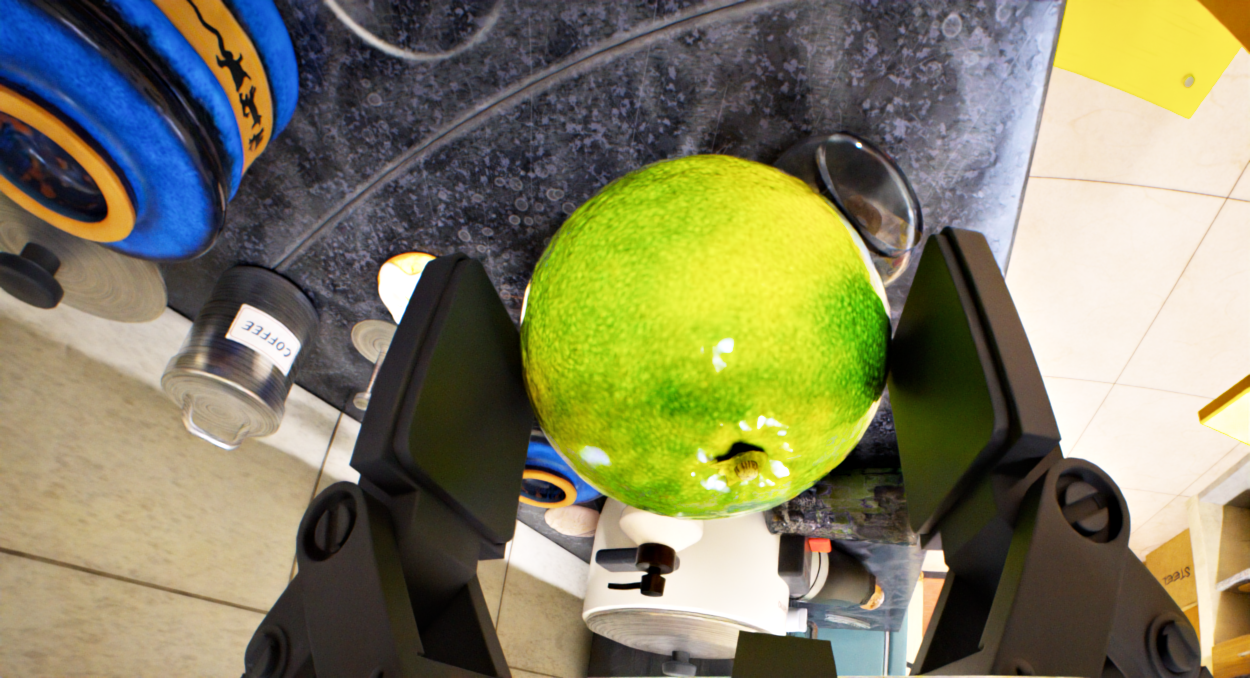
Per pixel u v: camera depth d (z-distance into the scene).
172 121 0.056
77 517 0.163
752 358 0.051
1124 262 0.661
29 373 0.118
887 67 0.105
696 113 0.133
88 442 0.160
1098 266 0.696
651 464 0.064
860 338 0.055
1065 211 0.603
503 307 0.059
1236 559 1.305
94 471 0.168
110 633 0.193
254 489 0.288
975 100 0.110
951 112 0.117
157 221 0.080
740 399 0.055
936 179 0.150
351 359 0.285
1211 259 0.563
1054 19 0.073
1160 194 0.491
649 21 0.095
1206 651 1.358
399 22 0.081
